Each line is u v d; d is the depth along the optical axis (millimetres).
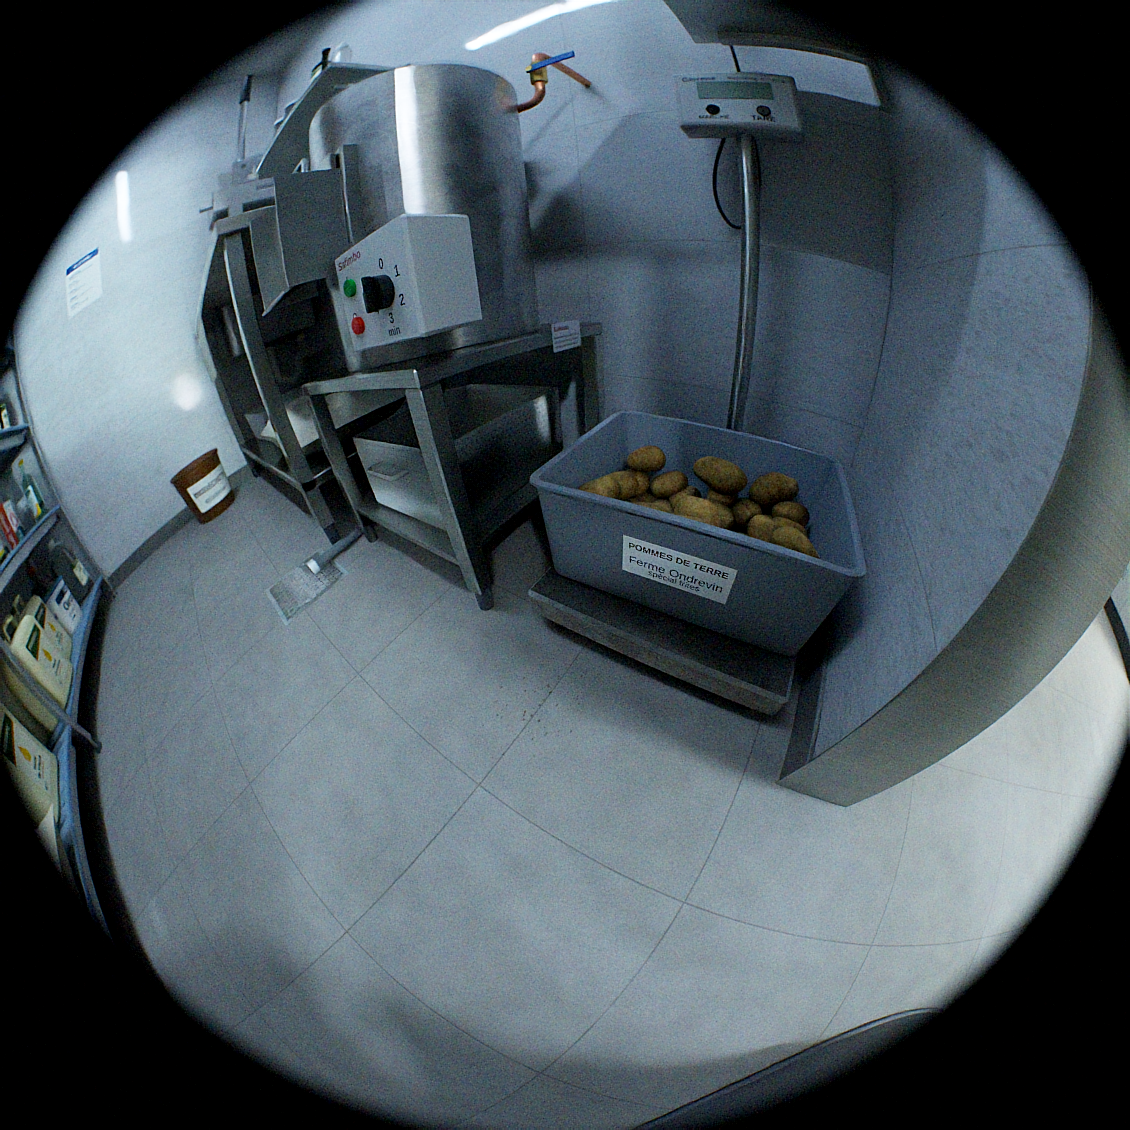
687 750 405
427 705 483
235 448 1281
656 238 480
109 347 433
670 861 297
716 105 188
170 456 962
